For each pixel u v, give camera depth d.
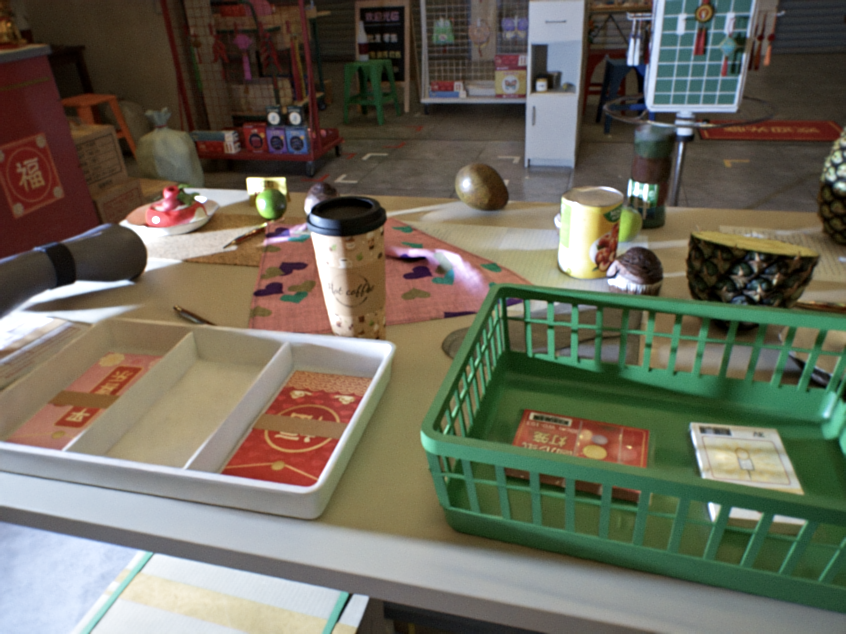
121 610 0.956
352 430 0.539
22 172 2.392
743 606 0.423
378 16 5.275
